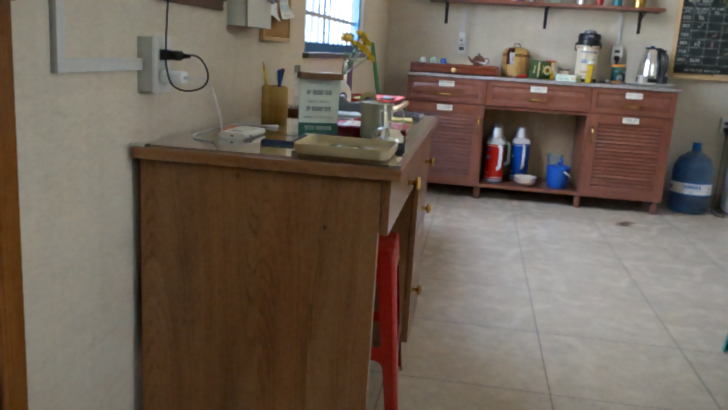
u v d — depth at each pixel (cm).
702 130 511.2
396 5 527.9
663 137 469.3
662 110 466.6
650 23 502.3
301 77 173.1
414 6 525.9
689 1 494.2
